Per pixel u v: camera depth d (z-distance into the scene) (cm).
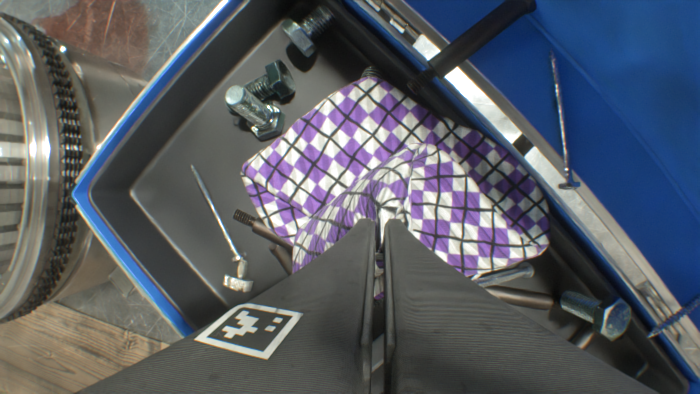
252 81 19.5
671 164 13.9
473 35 14.4
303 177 17.3
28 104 18.3
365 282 7.3
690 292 14.7
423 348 5.0
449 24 15.4
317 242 14.3
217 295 21.3
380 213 10.8
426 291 6.6
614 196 14.9
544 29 15.0
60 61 21.6
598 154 15.0
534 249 14.5
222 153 21.0
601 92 14.8
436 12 15.4
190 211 21.3
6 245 18.7
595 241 15.8
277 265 20.9
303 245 15.2
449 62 14.7
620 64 11.6
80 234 22.9
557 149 15.1
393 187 11.3
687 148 12.2
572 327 19.6
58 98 19.8
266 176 17.4
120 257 18.0
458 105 16.6
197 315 18.5
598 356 19.5
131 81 30.9
